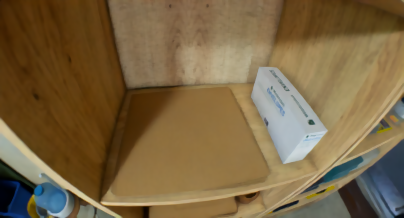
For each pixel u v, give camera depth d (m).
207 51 0.470
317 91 0.319
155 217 0.511
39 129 0.141
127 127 0.391
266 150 0.364
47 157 0.149
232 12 0.394
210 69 0.515
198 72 0.517
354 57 0.209
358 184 1.330
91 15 0.262
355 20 0.187
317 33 0.289
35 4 0.116
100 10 0.299
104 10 0.320
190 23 0.404
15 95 0.106
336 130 0.268
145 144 0.357
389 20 0.128
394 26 0.124
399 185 0.943
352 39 0.205
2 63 0.088
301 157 0.329
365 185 1.292
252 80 0.568
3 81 0.090
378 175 1.230
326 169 0.330
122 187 0.278
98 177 0.274
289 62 0.410
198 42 0.446
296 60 0.379
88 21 0.254
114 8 0.340
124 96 0.495
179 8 0.372
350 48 0.213
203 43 0.450
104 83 0.346
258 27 0.431
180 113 0.435
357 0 0.159
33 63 0.131
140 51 0.438
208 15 0.394
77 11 0.211
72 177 0.193
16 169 0.865
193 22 0.403
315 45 0.303
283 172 0.319
